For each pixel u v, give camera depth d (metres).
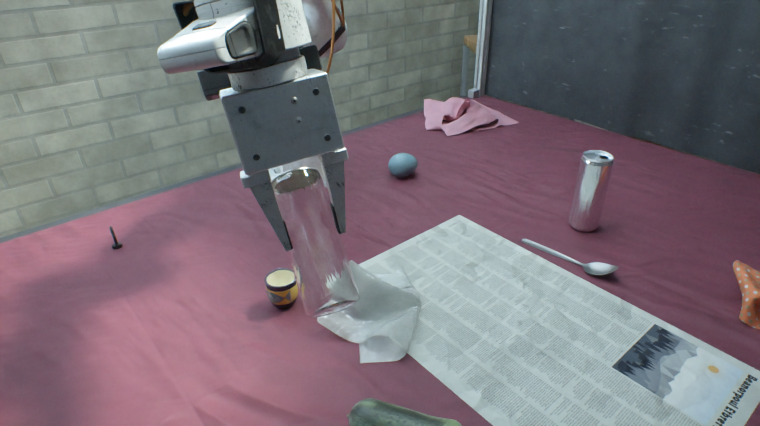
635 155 1.316
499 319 0.783
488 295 0.833
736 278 0.866
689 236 0.981
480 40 1.677
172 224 1.039
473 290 0.845
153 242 0.982
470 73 2.484
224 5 0.386
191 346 0.740
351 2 1.896
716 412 0.632
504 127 1.501
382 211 1.077
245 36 0.378
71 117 1.449
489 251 0.943
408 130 1.488
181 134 1.674
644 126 1.397
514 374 0.688
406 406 0.645
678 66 1.277
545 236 0.986
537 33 1.541
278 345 0.740
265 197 0.474
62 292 0.852
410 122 1.546
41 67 1.358
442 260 0.920
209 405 0.650
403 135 1.454
